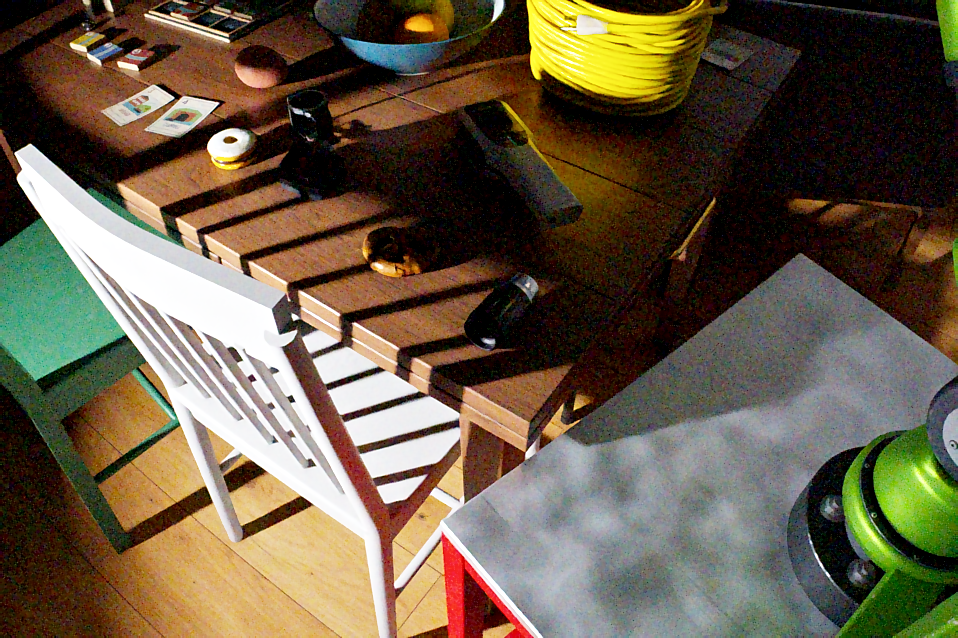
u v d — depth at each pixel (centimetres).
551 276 71.6
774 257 182.0
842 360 72.3
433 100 93.5
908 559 47.2
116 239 55.2
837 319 76.3
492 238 75.3
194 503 133.7
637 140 87.9
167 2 115.1
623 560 58.0
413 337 66.1
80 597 119.7
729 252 183.0
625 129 89.5
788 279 80.4
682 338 163.1
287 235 75.4
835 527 54.8
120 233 55.1
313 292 69.8
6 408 147.2
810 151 143.8
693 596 55.8
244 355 57.0
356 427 92.9
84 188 200.2
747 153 146.2
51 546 126.1
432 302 69.1
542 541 59.2
